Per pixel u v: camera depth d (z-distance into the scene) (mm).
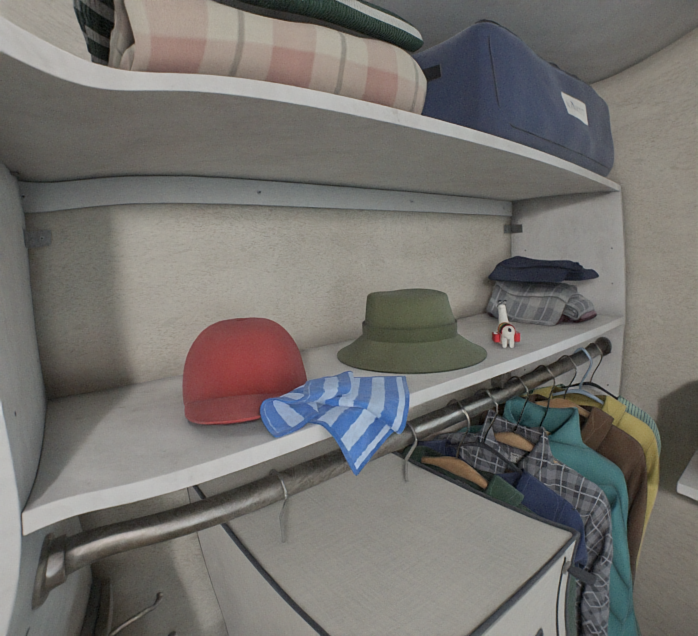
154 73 309
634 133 923
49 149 403
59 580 331
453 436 941
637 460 787
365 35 487
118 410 524
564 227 1134
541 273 1003
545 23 716
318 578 433
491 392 743
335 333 896
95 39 426
